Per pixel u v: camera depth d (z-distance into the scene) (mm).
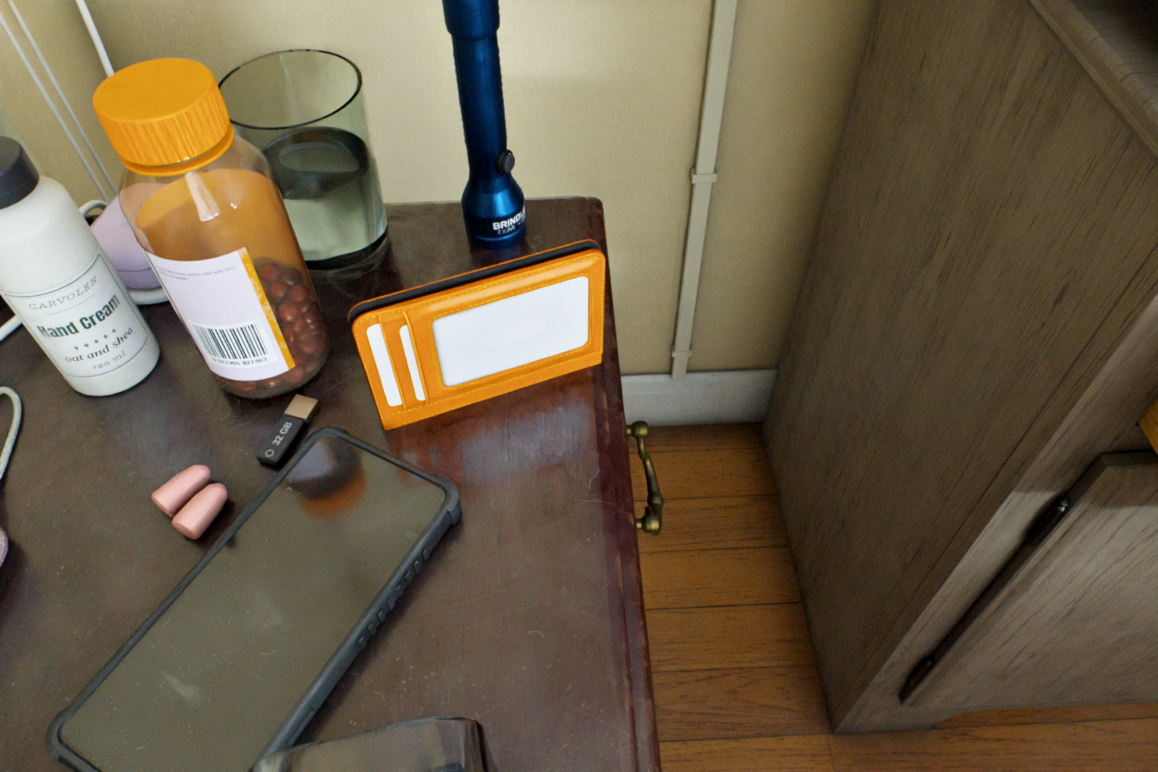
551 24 803
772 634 1075
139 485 375
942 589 690
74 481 377
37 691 317
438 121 880
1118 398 493
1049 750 980
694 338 1162
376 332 340
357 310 336
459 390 385
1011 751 980
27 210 336
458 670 319
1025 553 630
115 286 383
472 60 388
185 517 349
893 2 730
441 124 883
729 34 803
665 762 979
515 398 403
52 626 333
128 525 362
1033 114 527
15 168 326
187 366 420
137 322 401
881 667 827
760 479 1225
